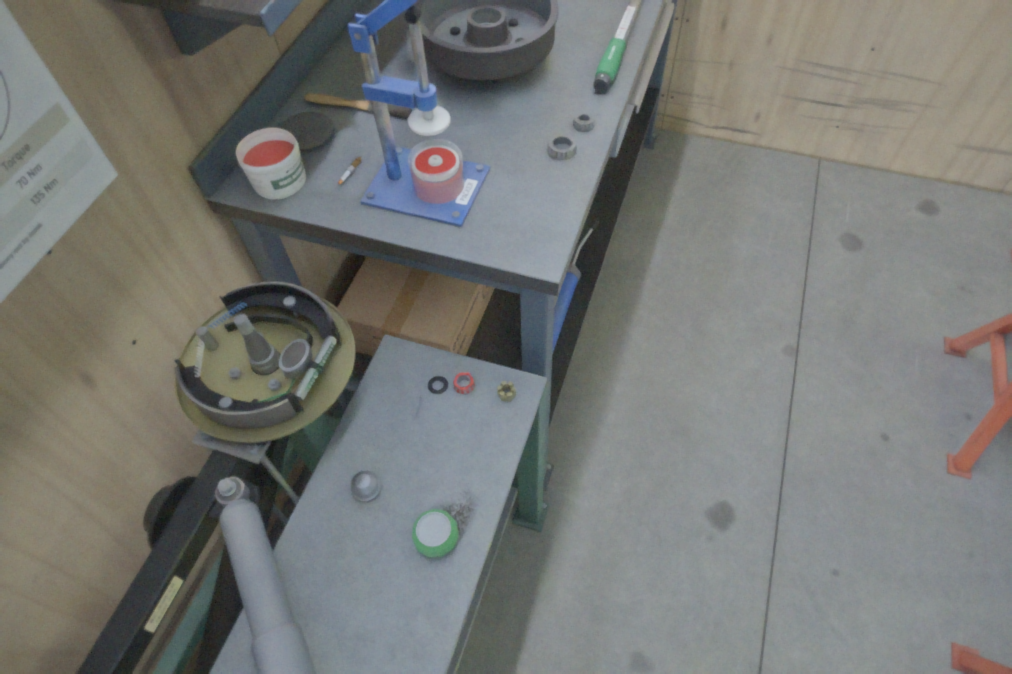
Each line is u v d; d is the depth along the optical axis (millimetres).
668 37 2216
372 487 1107
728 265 2256
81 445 1094
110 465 1167
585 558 1736
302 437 1301
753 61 2306
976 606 1649
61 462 1063
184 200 1180
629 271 2253
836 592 1675
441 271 1199
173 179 1142
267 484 1192
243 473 1106
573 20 1497
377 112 1099
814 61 2240
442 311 1677
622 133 1535
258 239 1297
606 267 2265
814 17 2129
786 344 2079
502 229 1159
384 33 1488
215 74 1176
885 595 1668
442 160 1164
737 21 2215
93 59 941
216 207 1235
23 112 859
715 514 1791
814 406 1959
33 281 937
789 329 2109
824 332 2100
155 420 1249
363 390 1244
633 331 2120
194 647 1439
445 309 1680
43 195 914
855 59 2193
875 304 2153
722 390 1996
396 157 1184
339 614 1028
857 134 2399
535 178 1225
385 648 1000
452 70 1306
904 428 1914
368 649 1000
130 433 1195
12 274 900
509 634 1641
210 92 1175
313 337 1162
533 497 1628
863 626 1631
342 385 1108
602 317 2152
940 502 1794
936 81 2168
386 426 1202
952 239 2294
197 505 1041
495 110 1333
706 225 2357
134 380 1172
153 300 1168
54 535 1086
